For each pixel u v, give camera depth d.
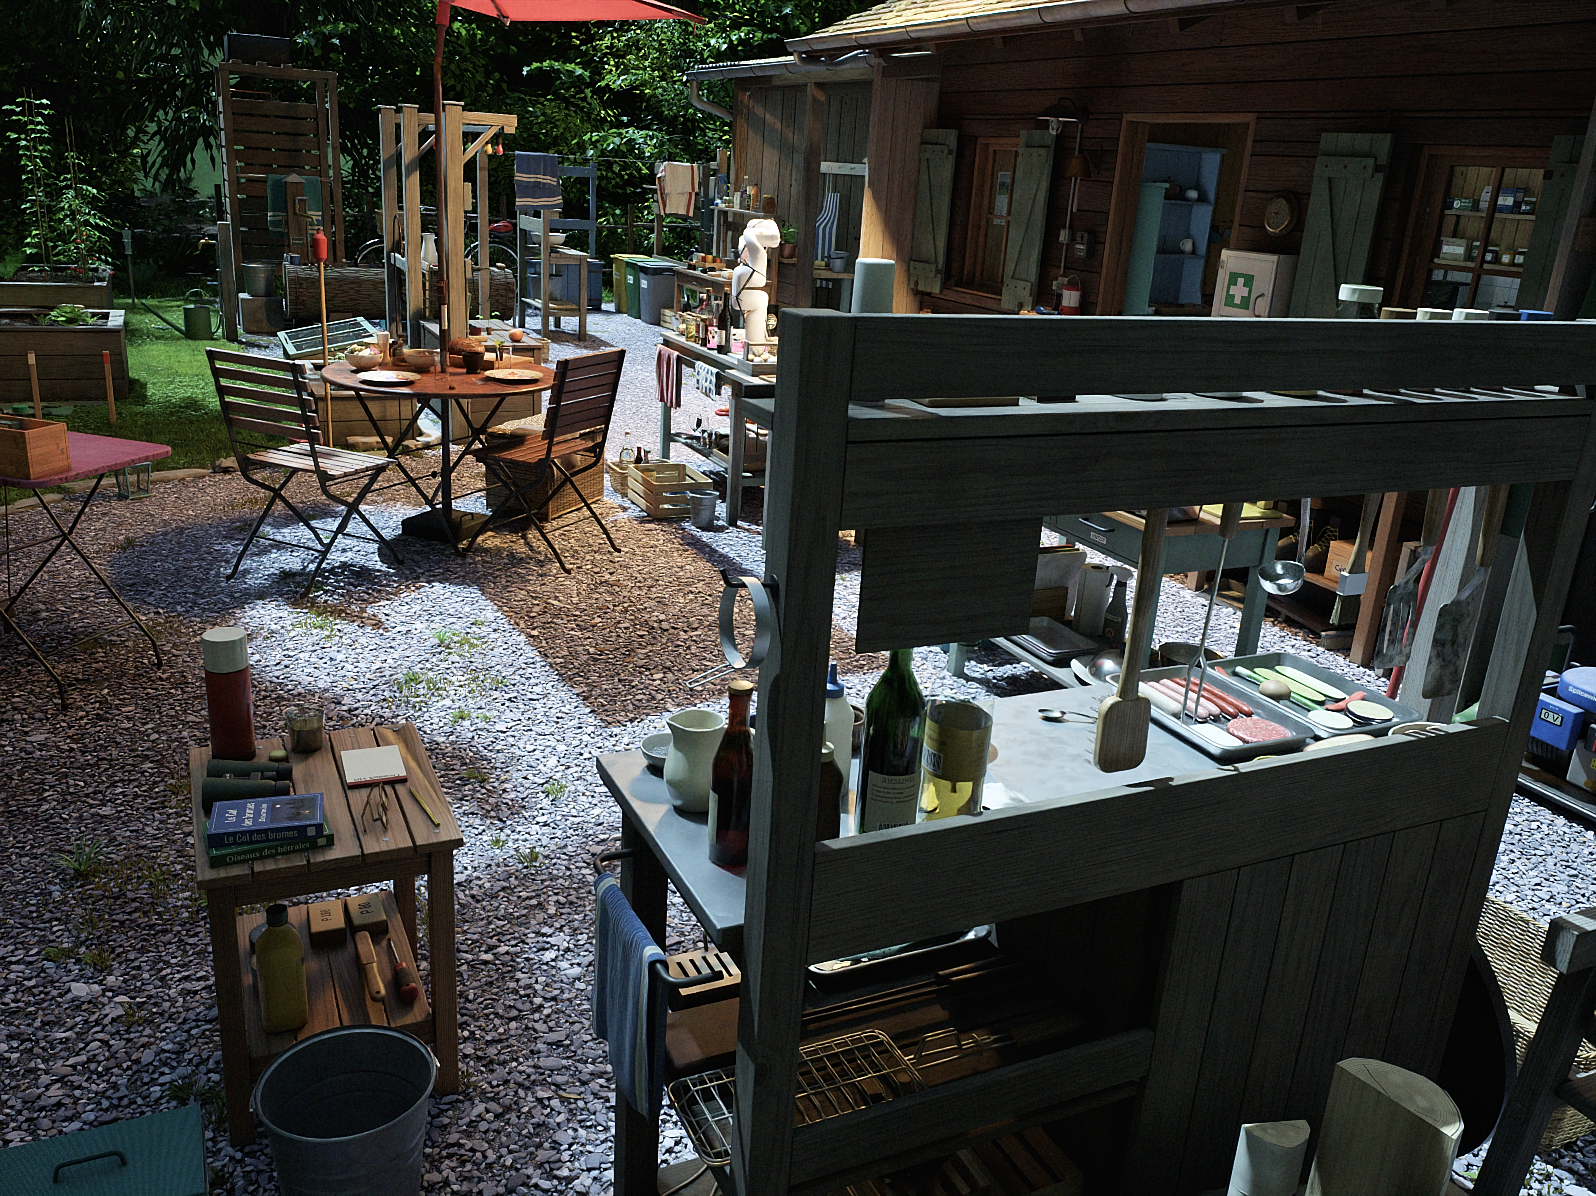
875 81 7.633
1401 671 2.945
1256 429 1.457
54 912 2.826
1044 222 6.895
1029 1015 1.887
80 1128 2.240
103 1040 2.461
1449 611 1.829
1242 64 5.668
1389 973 1.922
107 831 3.174
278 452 5.055
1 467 3.506
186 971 2.674
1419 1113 1.410
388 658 4.340
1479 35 4.652
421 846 2.161
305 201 11.071
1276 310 5.455
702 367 6.274
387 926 2.536
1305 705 2.124
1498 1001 2.014
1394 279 5.123
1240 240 5.760
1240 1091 1.851
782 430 1.230
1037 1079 1.647
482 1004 2.632
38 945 2.723
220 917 2.064
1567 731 3.707
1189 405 1.444
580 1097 2.368
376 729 2.567
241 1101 2.182
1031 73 7.023
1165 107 6.117
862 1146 1.546
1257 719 2.028
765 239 6.085
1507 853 3.510
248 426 4.815
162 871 2.982
